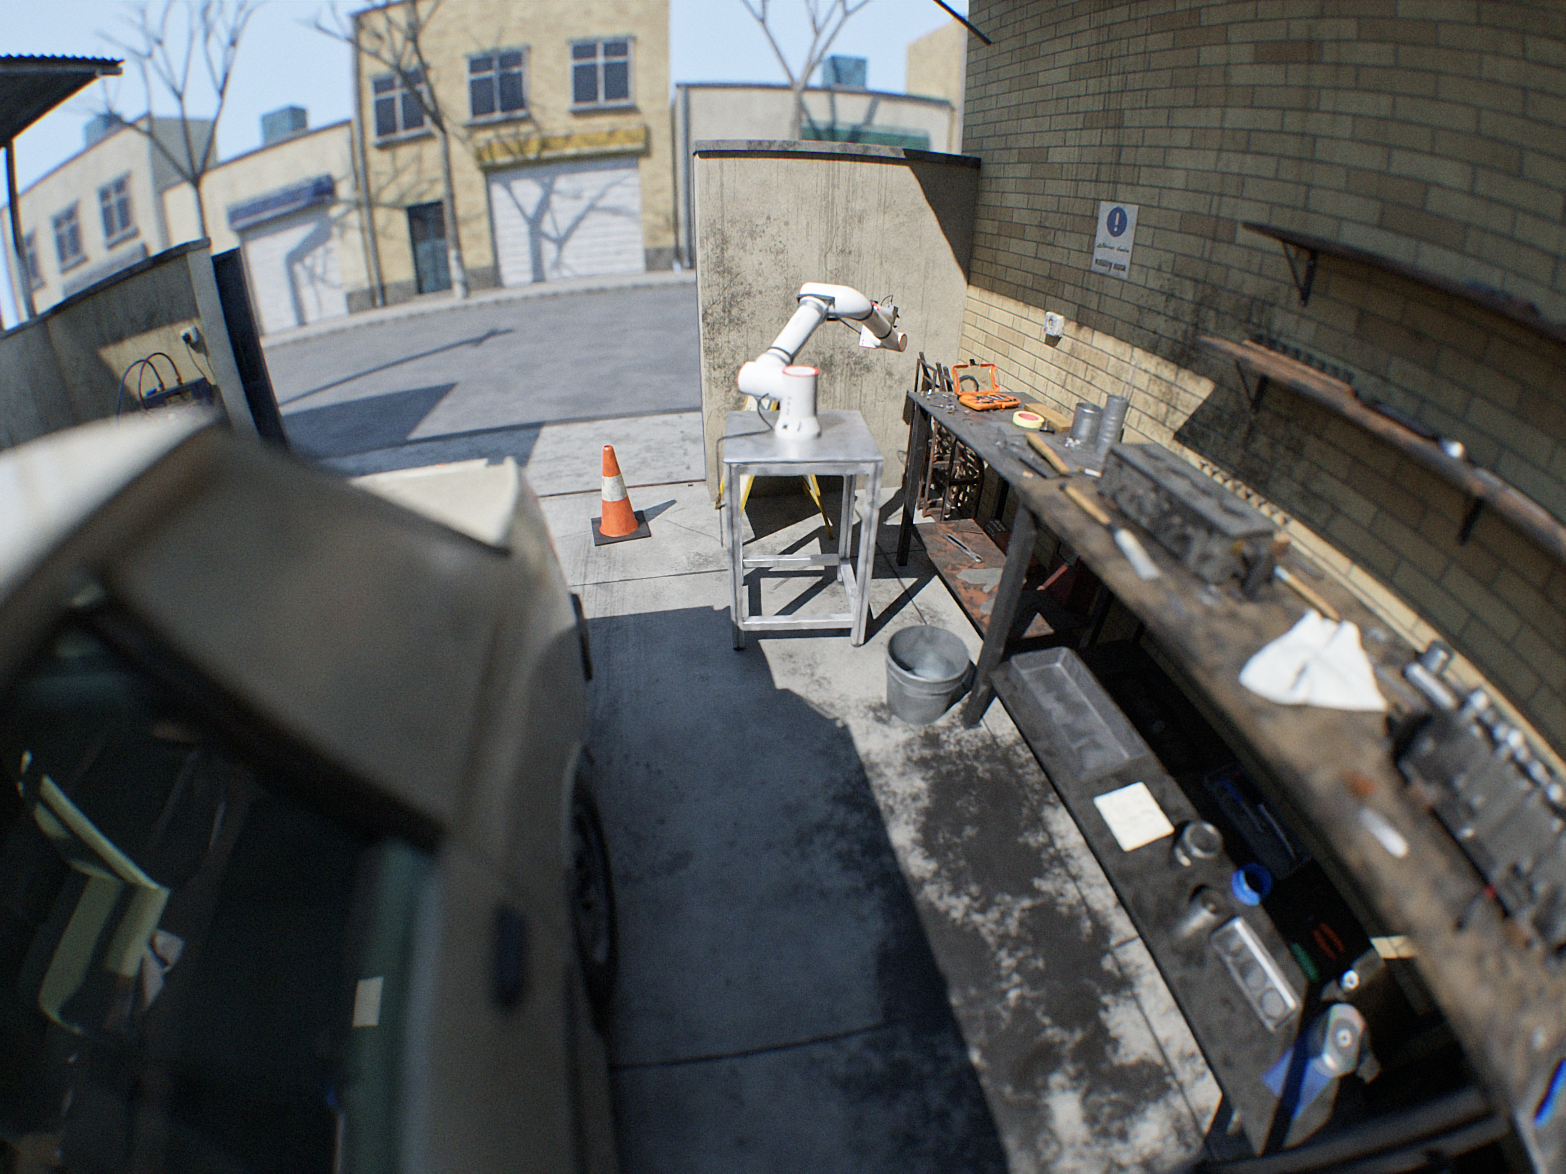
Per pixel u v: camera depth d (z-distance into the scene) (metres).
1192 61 1.096
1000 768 1.738
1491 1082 0.208
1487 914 0.387
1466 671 0.750
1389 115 0.638
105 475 0.262
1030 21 1.674
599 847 1.323
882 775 1.729
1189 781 1.355
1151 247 1.526
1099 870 1.417
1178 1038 0.984
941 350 2.894
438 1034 0.403
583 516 3.008
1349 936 0.891
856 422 2.022
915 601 2.448
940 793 1.669
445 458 3.695
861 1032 1.101
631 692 1.998
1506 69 0.307
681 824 1.577
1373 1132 0.354
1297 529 1.213
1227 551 0.994
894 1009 1.145
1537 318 0.419
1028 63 1.790
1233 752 1.459
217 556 0.367
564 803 0.970
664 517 3.001
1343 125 0.764
